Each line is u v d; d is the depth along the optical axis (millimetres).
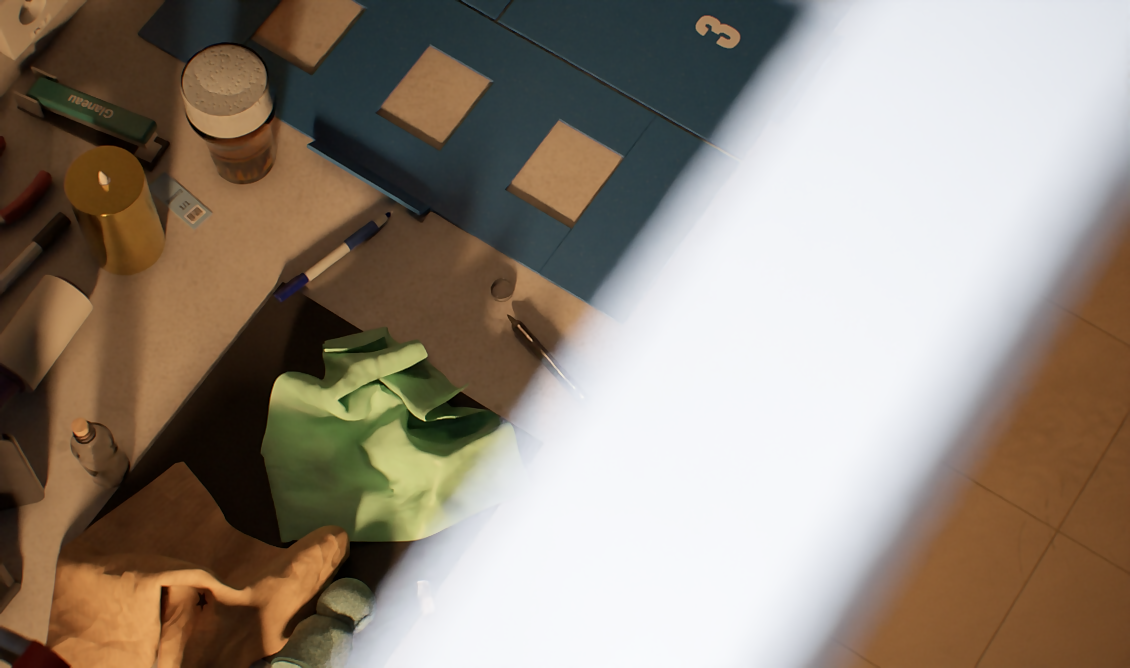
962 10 122
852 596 136
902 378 113
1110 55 121
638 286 2226
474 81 2329
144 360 2194
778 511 110
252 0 2364
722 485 111
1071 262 152
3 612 2086
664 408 112
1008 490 3106
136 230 2166
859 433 112
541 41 2345
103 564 2055
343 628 2023
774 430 112
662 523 110
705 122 2305
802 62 2336
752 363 113
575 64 2334
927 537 3076
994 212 117
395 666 107
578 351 2201
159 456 2147
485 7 2362
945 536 3077
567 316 2216
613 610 108
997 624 3024
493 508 110
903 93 120
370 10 2360
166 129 2303
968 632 3020
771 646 107
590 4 2365
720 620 108
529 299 2224
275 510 2125
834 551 110
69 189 2131
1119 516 3090
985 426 3146
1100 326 3212
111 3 2366
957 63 121
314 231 2254
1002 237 116
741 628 107
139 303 2220
